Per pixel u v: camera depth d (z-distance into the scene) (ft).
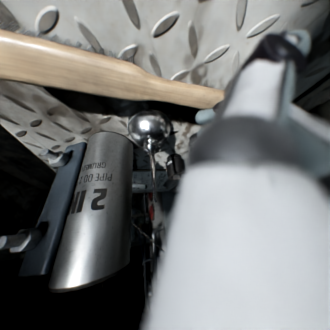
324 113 0.638
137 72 0.308
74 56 0.267
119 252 0.411
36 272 0.361
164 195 2.072
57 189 0.497
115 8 0.284
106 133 0.604
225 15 0.317
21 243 0.368
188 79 0.443
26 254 0.398
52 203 0.469
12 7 0.265
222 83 0.474
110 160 0.537
